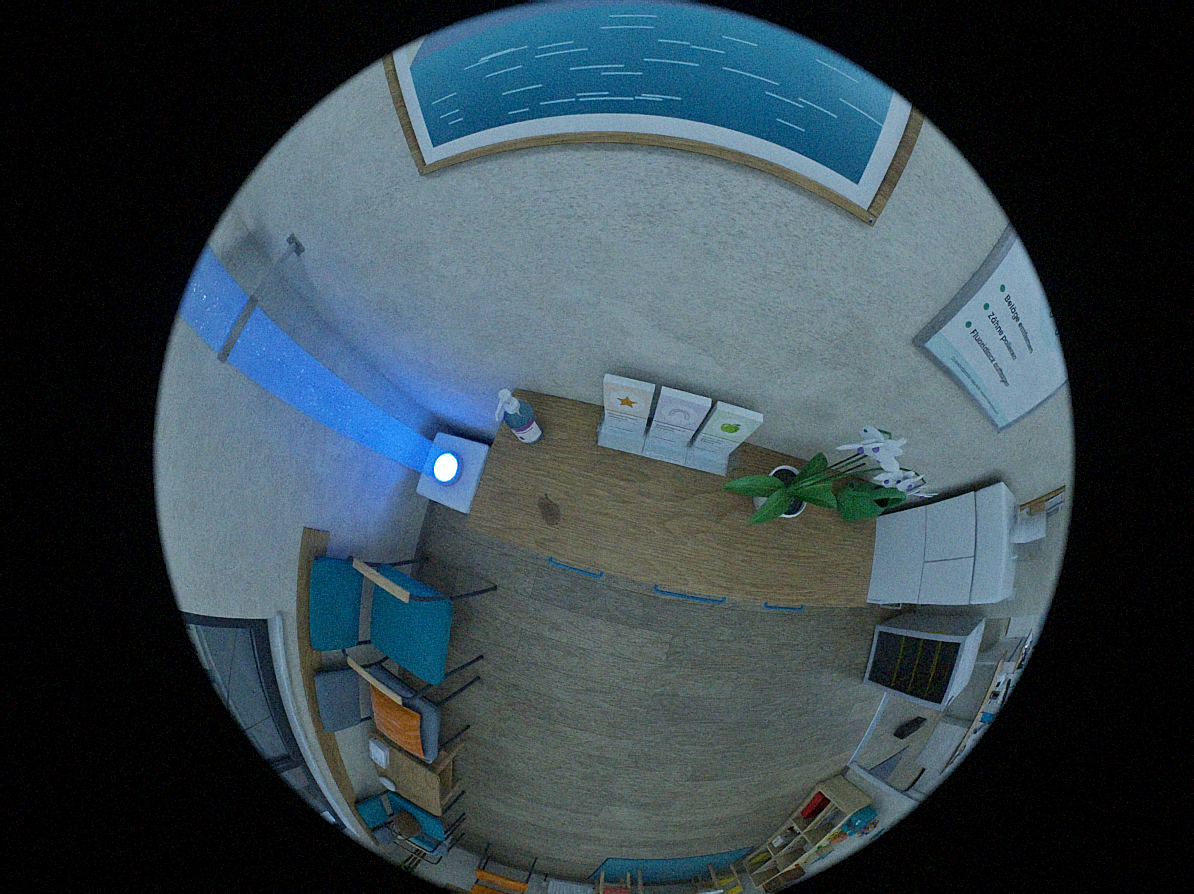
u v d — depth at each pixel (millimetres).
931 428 345
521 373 684
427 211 242
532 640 1257
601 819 789
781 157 121
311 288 366
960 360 177
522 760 986
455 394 935
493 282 391
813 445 617
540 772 957
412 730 611
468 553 1390
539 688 1170
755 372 454
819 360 364
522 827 695
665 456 670
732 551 638
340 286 383
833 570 608
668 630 1275
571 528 659
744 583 613
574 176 205
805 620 1246
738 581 616
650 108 111
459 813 670
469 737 1018
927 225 81
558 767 980
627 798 881
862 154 67
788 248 222
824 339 321
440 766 672
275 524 443
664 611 1306
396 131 93
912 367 265
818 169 113
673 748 1031
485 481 693
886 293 198
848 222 151
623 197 225
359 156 101
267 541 397
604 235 282
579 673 1204
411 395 1072
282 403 443
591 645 1254
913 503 702
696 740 1044
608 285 365
